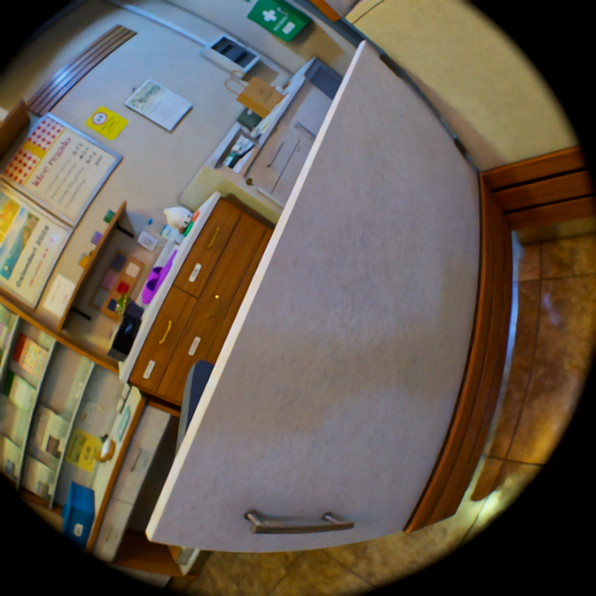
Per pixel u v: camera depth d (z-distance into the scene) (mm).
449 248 527
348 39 1843
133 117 1746
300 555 876
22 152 1345
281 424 298
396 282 420
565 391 490
